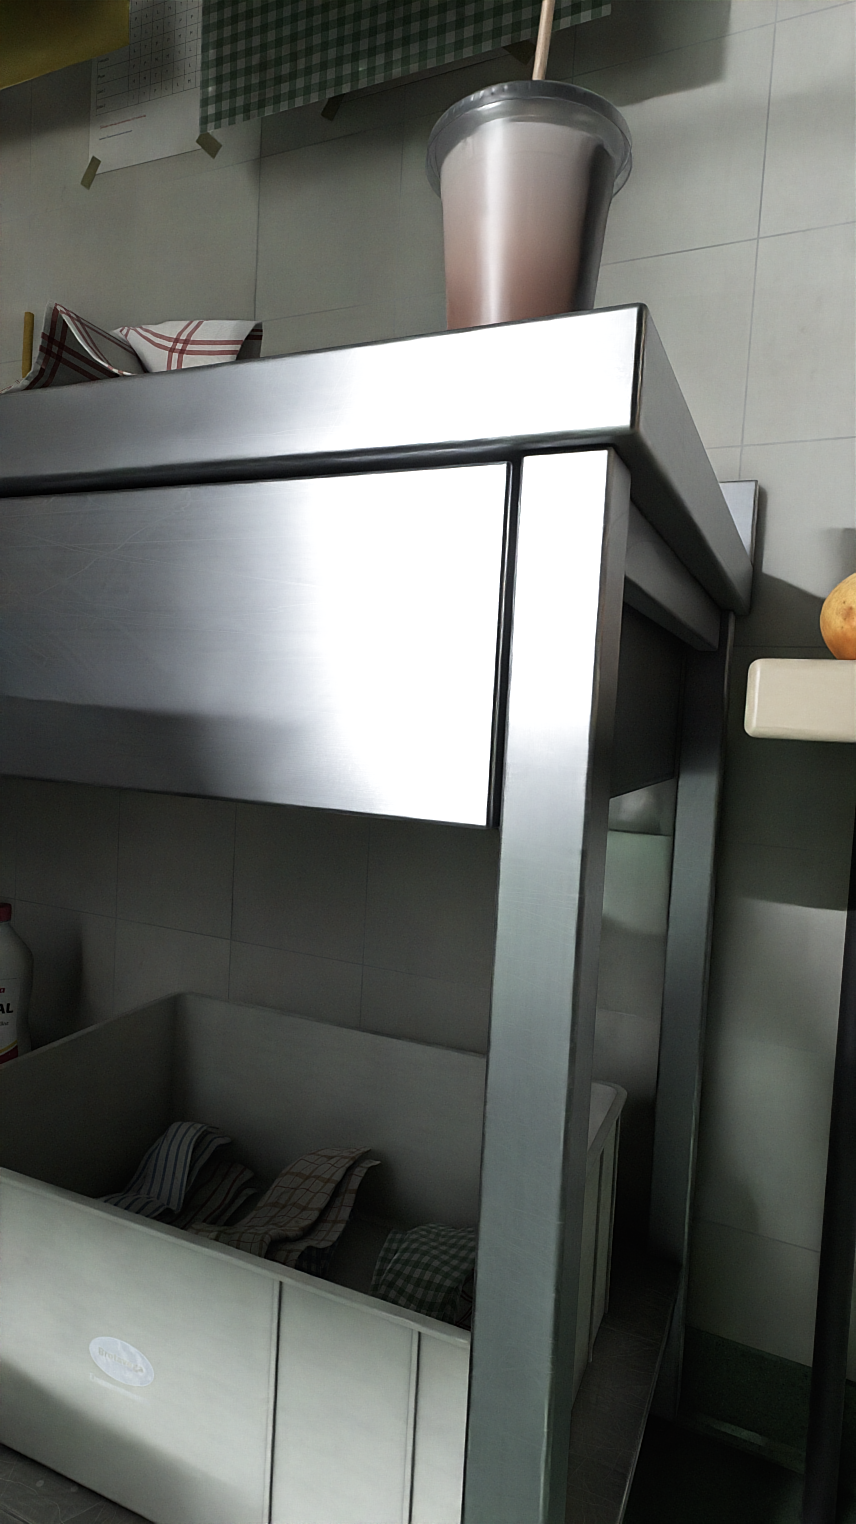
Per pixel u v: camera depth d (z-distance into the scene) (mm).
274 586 423
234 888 1160
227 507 433
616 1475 630
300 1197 830
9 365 1298
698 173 890
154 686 456
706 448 895
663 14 899
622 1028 950
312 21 959
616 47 919
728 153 877
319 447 397
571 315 347
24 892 1322
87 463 454
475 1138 867
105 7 1078
